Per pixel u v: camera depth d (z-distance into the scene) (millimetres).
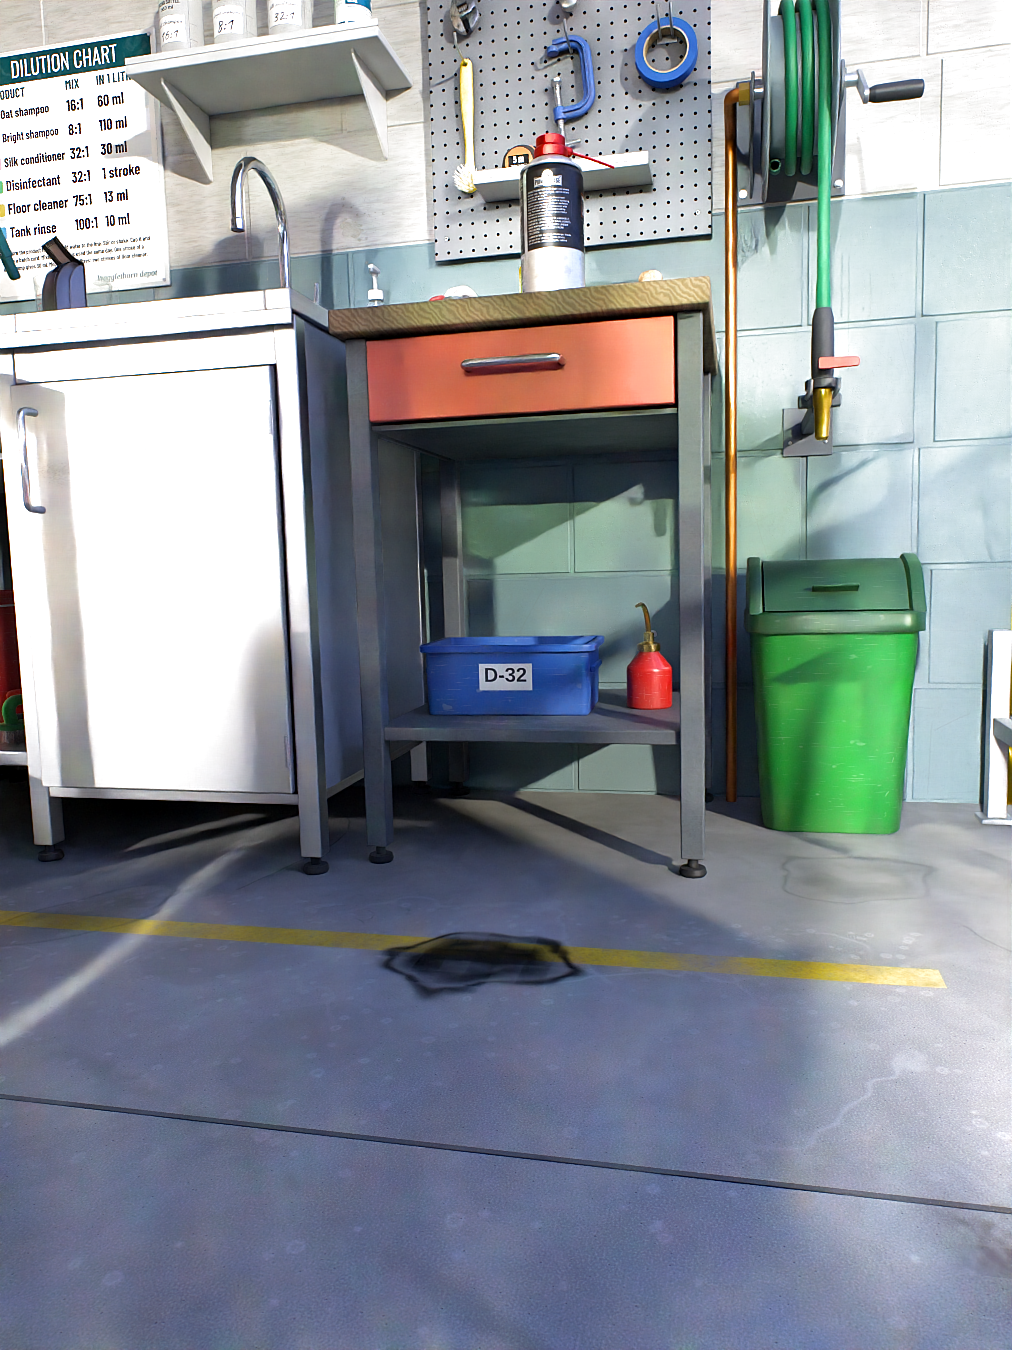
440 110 1915
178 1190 758
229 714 1516
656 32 1782
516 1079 909
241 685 1506
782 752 1679
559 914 1332
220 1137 828
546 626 2010
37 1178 778
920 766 1877
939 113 1746
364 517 1520
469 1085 900
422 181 1963
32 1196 756
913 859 1531
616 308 1366
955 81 1732
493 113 1893
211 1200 745
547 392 1422
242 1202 742
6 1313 636
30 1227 720
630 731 1475
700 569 1414
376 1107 868
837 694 1643
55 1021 1052
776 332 1849
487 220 1919
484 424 1471
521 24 1863
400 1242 693
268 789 1516
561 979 1124
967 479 1801
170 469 1492
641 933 1256
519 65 1872
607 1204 729
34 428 1536
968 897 1356
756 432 1874
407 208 1976
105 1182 771
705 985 1098
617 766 2010
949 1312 616
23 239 2167
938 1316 613
